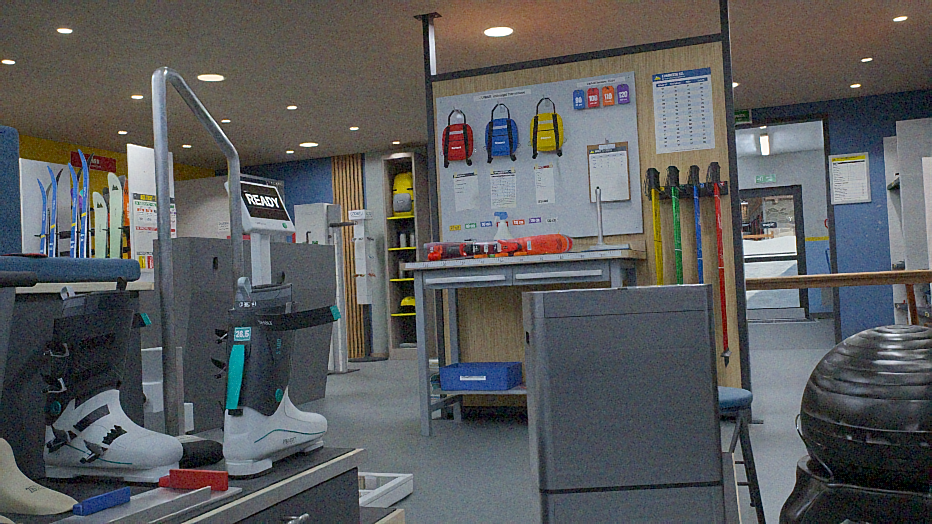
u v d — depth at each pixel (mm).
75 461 1572
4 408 1607
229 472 1557
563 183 4518
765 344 8713
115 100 6521
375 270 9488
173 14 4628
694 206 4101
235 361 1572
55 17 4584
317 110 7227
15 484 1406
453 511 2814
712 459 1672
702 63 4296
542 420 1675
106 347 1576
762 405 4734
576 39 5483
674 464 1671
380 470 3512
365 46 5409
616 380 1675
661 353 1677
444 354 4769
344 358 7799
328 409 5434
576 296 1679
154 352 2463
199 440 1765
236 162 2260
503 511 2784
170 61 5533
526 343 1828
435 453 3816
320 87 6426
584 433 1671
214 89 6329
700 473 1671
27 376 1660
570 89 4510
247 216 2873
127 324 1611
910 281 5041
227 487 1430
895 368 2025
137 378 1943
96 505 1324
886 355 2061
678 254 4121
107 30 4844
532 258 3983
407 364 8418
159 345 4602
